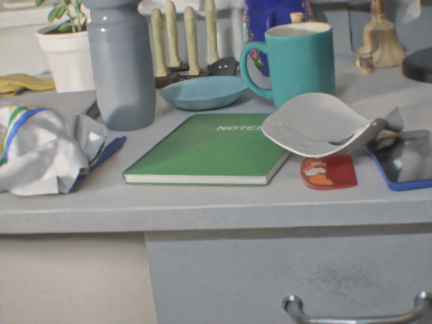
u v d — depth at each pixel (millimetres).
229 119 1107
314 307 919
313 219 869
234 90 1250
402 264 888
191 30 1303
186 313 948
